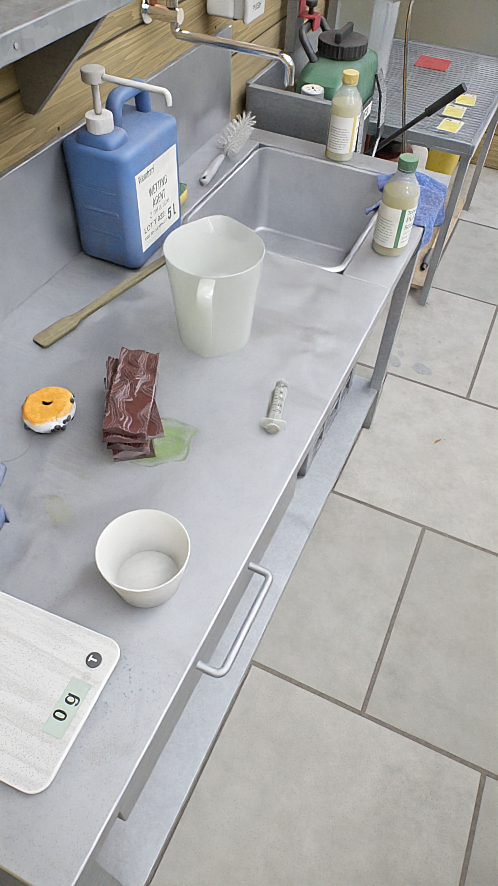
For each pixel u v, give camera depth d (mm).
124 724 681
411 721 1539
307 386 1024
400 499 1966
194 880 1318
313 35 1913
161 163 1141
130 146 1058
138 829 1214
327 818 1399
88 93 1129
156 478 894
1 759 638
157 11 1172
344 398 1964
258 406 991
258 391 1013
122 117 1127
